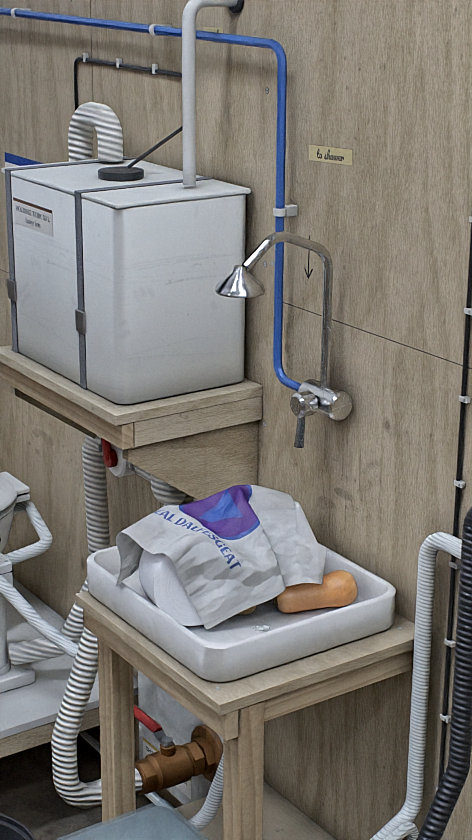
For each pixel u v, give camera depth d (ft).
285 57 7.398
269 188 7.869
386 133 6.985
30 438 11.039
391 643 7.270
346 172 7.292
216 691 6.806
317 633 7.113
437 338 6.941
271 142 7.778
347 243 7.387
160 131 8.696
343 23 7.106
